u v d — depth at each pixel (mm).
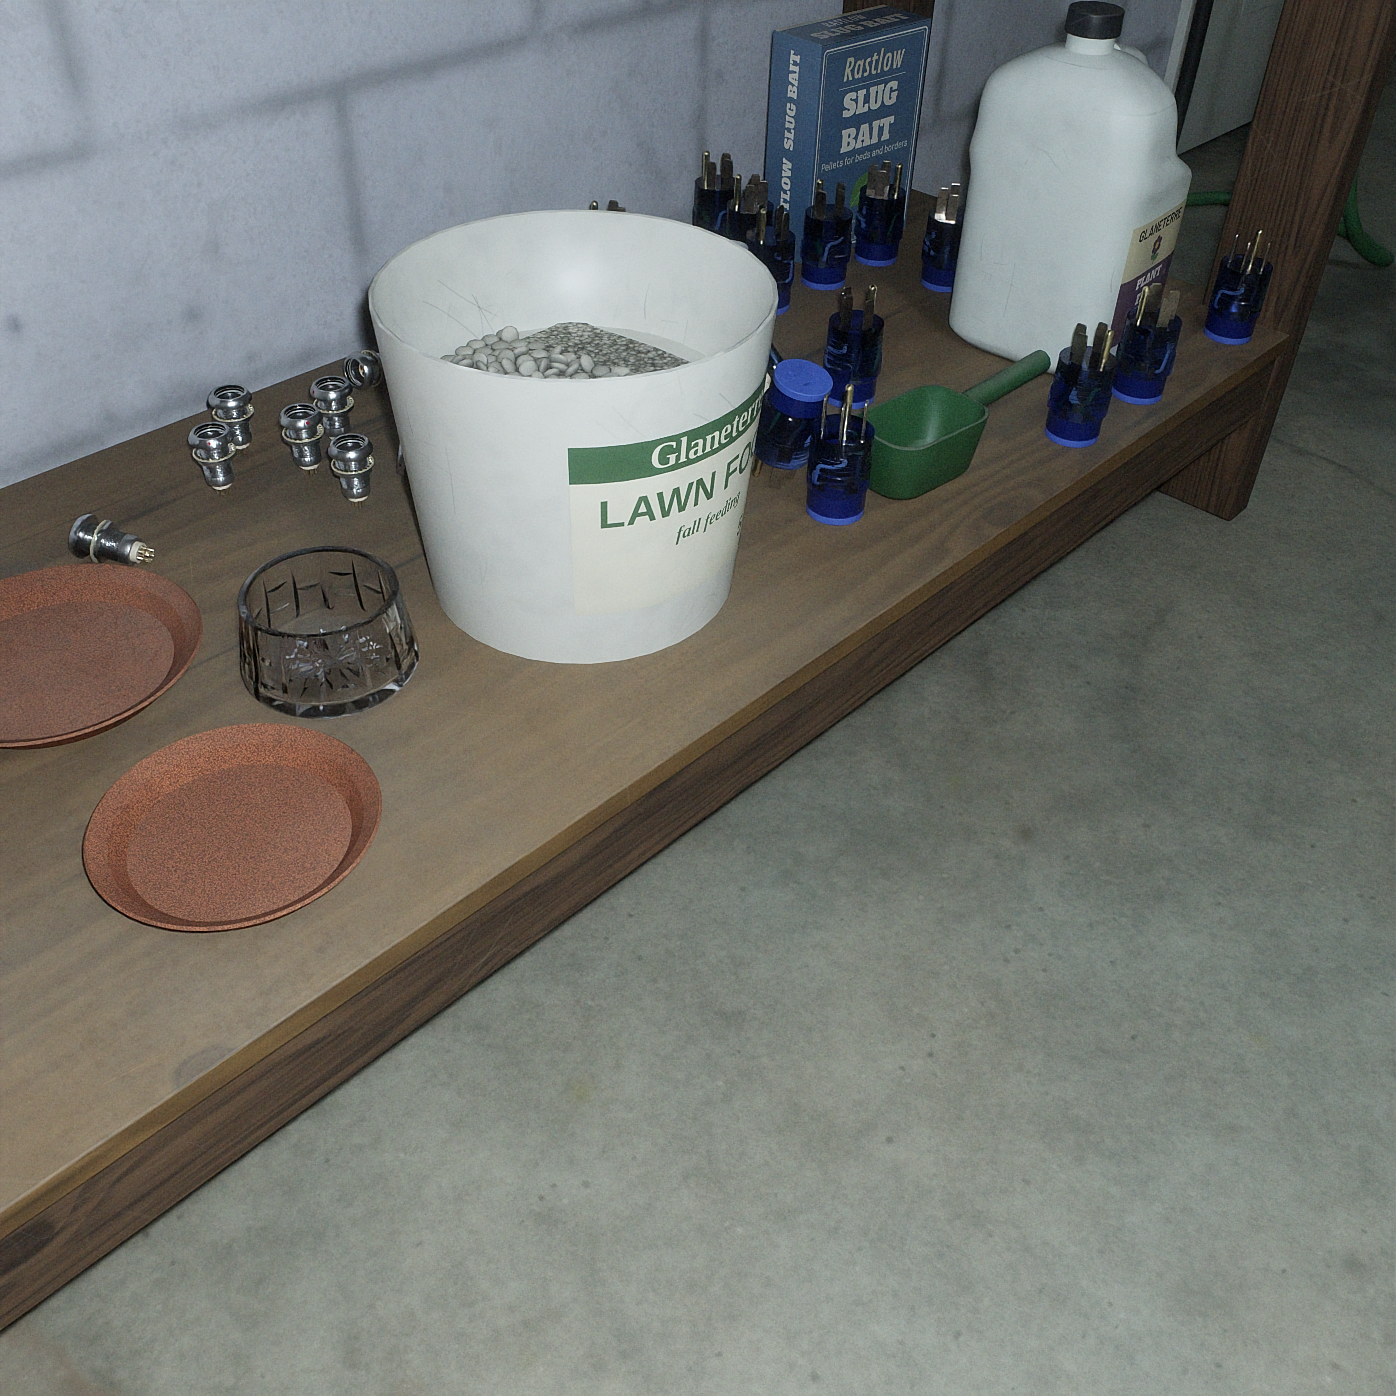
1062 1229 789
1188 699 1155
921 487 998
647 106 1292
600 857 796
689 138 1352
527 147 1211
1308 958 946
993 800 1057
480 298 888
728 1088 856
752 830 1026
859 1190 805
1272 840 1031
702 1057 873
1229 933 961
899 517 989
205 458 959
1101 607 1252
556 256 898
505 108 1174
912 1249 778
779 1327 742
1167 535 1345
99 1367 716
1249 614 1249
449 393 736
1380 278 1838
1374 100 1121
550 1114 839
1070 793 1065
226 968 668
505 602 829
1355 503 1400
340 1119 832
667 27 1264
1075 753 1100
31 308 959
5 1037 634
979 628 1223
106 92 928
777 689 847
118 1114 605
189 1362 720
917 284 1298
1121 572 1295
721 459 794
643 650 859
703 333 889
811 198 1284
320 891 679
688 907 967
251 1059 642
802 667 858
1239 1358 735
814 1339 738
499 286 893
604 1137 828
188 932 684
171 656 840
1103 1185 811
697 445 769
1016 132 1070
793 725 895
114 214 971
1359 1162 826
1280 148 1168
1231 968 938
